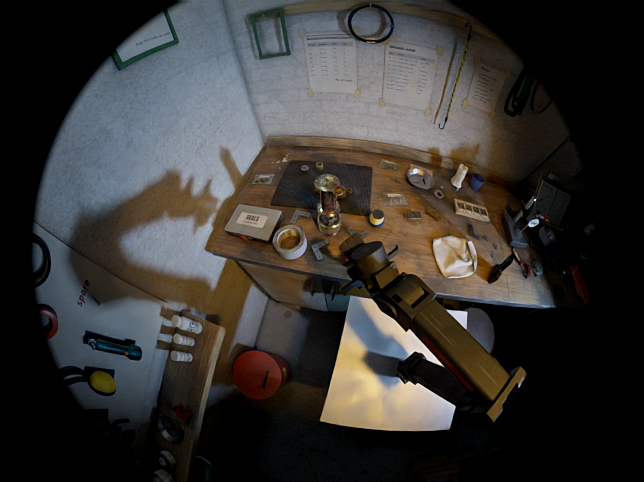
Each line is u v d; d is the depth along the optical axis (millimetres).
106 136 264
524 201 723
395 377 524
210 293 858
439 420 421
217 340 601
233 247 756
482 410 151
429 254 664
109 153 291
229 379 1059
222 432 932
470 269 612
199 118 564
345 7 356
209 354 585
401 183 826
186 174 598
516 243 604
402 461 842
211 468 440
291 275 860
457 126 666
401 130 805
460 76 462
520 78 306
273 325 1476
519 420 730
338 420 477
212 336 615
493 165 739
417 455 846
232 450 974
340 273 668
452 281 606
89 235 286
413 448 886
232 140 798
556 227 601
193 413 474
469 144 714
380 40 440
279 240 725
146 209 464
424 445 880
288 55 569
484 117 560
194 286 744
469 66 407
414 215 741
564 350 862
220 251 754
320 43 518
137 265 457
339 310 1247
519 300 519
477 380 174
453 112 617
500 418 811
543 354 944
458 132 690
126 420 309
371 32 435
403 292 295
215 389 901
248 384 941
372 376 537
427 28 349
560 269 518
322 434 1043
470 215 710
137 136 356
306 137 967
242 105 774
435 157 847
